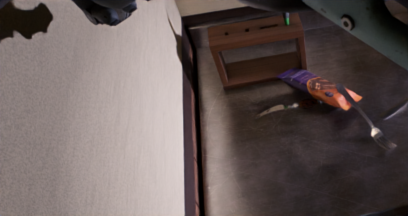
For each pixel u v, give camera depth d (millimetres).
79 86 363
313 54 956
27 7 306
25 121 274
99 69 414
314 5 134
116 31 487
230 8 941
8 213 240
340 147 783
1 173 241
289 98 869
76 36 378
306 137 801
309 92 829
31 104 285
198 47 981
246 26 830
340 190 724
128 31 532
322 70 921
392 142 787
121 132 436
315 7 135
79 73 368
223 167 763
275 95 876
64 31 356
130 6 295
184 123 739
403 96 863
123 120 449
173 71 739
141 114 513
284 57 934
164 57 694
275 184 736
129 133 459
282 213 699
